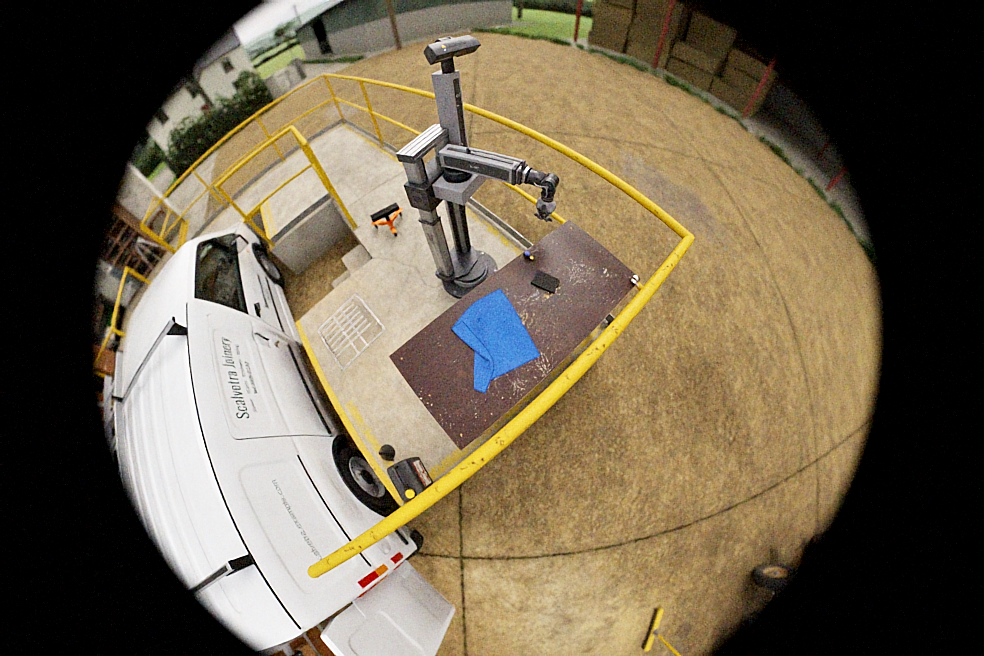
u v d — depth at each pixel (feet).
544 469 7.153
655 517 6.193
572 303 3.945
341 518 3.986
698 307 8.782
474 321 3.897
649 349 8.303
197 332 3.665
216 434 2.895
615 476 6.882
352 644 1.896
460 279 6.712
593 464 7.092
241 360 4.519
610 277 4.090
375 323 6.893
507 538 6.395
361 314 7.019
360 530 4.107
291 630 1.534
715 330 8.379
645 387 7.839
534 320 3.873
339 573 2.883
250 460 3.190
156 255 9.570
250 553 2.015
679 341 8.330
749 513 5.532
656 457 6.955
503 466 7.257
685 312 8.734
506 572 5.942
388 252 7.766
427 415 5.963
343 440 6.591
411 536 5.381
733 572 4.675
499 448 2.300
